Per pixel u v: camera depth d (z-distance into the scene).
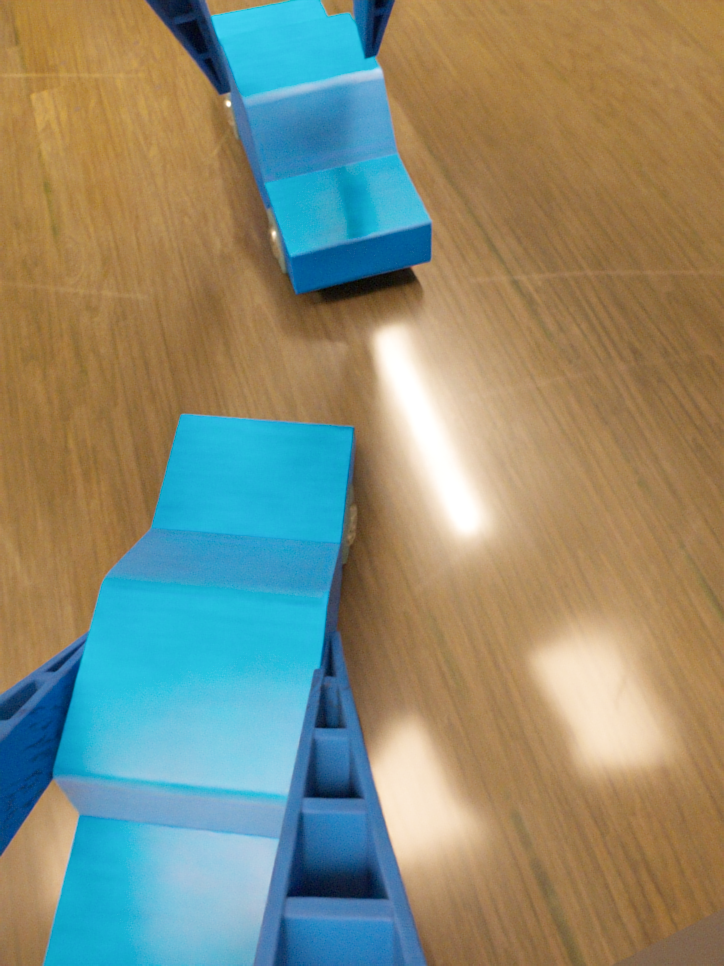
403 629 0.164
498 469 0.184
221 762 0.111
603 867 0.140
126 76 0.270
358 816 0.081
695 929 0.136
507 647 0.162
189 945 0.112
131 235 0.228
